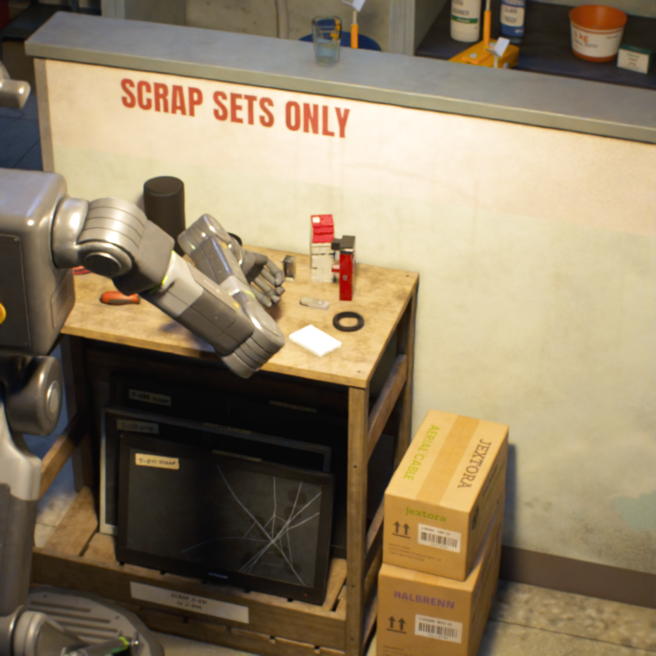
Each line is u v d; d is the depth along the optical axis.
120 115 3.462
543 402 3.534
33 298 2.612
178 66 3.337
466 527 3.324
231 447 3.675
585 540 3.694
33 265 2.582
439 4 5.450
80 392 3.839
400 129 3.292
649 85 5.060
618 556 3.691
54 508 4.017
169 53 3.361
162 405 3.757
